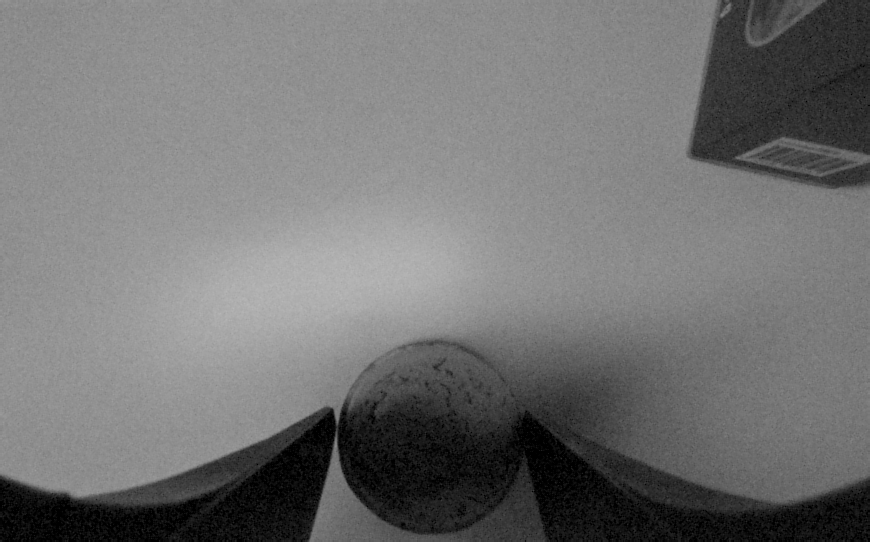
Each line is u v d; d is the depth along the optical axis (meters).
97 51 0.178
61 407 0.171
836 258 0.167
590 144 0.172
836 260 0.167
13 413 0.171
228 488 0.071
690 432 0.165
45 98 0.178
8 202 0.176
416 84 0.174
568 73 0.173
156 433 0.170
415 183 0.172
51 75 0.178
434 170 0.173
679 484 0.072
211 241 0.173
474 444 0.114
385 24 0.176
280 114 0.175
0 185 0.176
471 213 0.171
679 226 0.169
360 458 0.120
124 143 0.176
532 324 0.169
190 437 0.169
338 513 0.167
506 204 0.171
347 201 0.173
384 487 0.119
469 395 0.117
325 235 0.172
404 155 0.173
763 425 0.165
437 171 0.172
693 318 0.167
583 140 0.172
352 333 0.170
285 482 0.094
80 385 0.171
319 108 0.175
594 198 0.171
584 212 0.170
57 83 0.178
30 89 0.178
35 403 0.171
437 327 0.169
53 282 0.174
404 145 0.173
